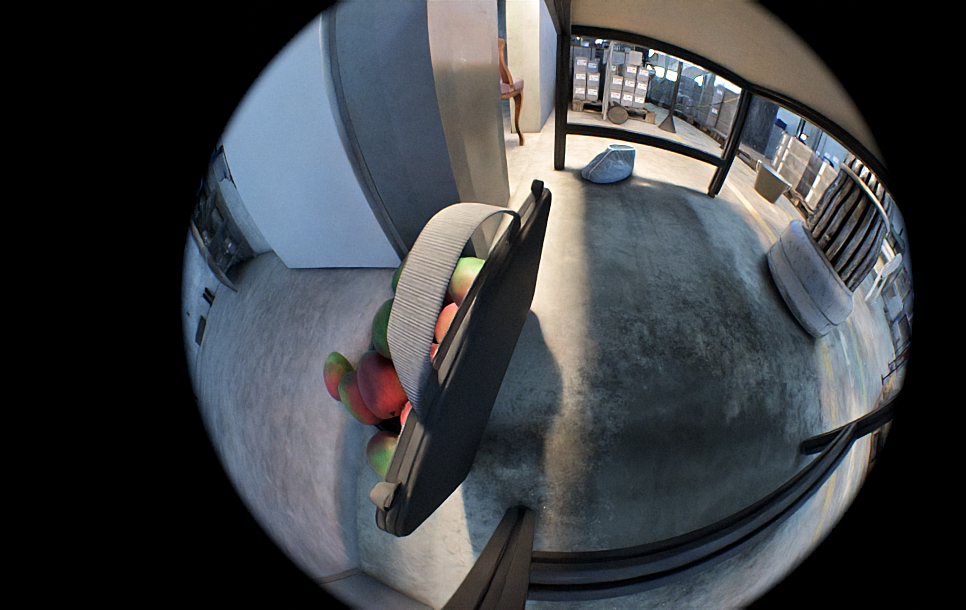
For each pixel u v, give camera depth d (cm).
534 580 8.7
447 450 14.6
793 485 10.0
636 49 574.3
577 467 32.7
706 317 49.8
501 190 65.6
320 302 51.5
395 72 16.2
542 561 11.7
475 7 14.9
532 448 34.9
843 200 18.4
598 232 66.7
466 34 19.1
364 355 28.3
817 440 18.9
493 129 48.1
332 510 18.0
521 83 80.3
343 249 50.6
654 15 16.2
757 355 42.9
